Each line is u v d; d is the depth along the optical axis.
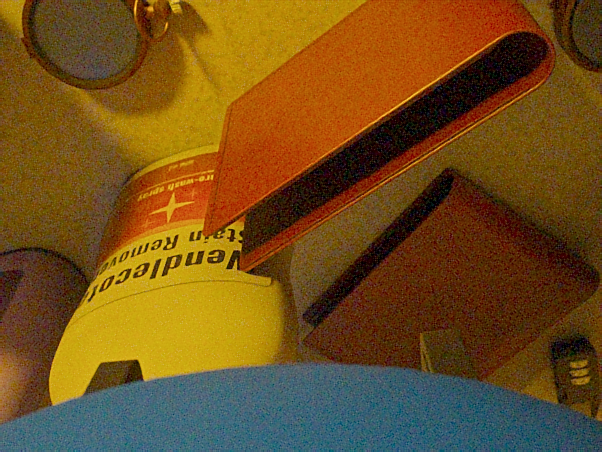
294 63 0.279
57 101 0.300
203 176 0.285
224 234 0.254
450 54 0.195
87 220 0.337
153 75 0.293
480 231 0.314
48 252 0.349
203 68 0.291
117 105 0.301
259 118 0.261
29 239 0.344
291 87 0.261
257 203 0.215
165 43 0.285
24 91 0.298
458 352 0.071
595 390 0.389
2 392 0.276
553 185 0.324
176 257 0.245
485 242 0.318
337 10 0.276
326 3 0.274
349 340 0.354
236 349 0.212
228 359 0.210
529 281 0.331
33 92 0.298
